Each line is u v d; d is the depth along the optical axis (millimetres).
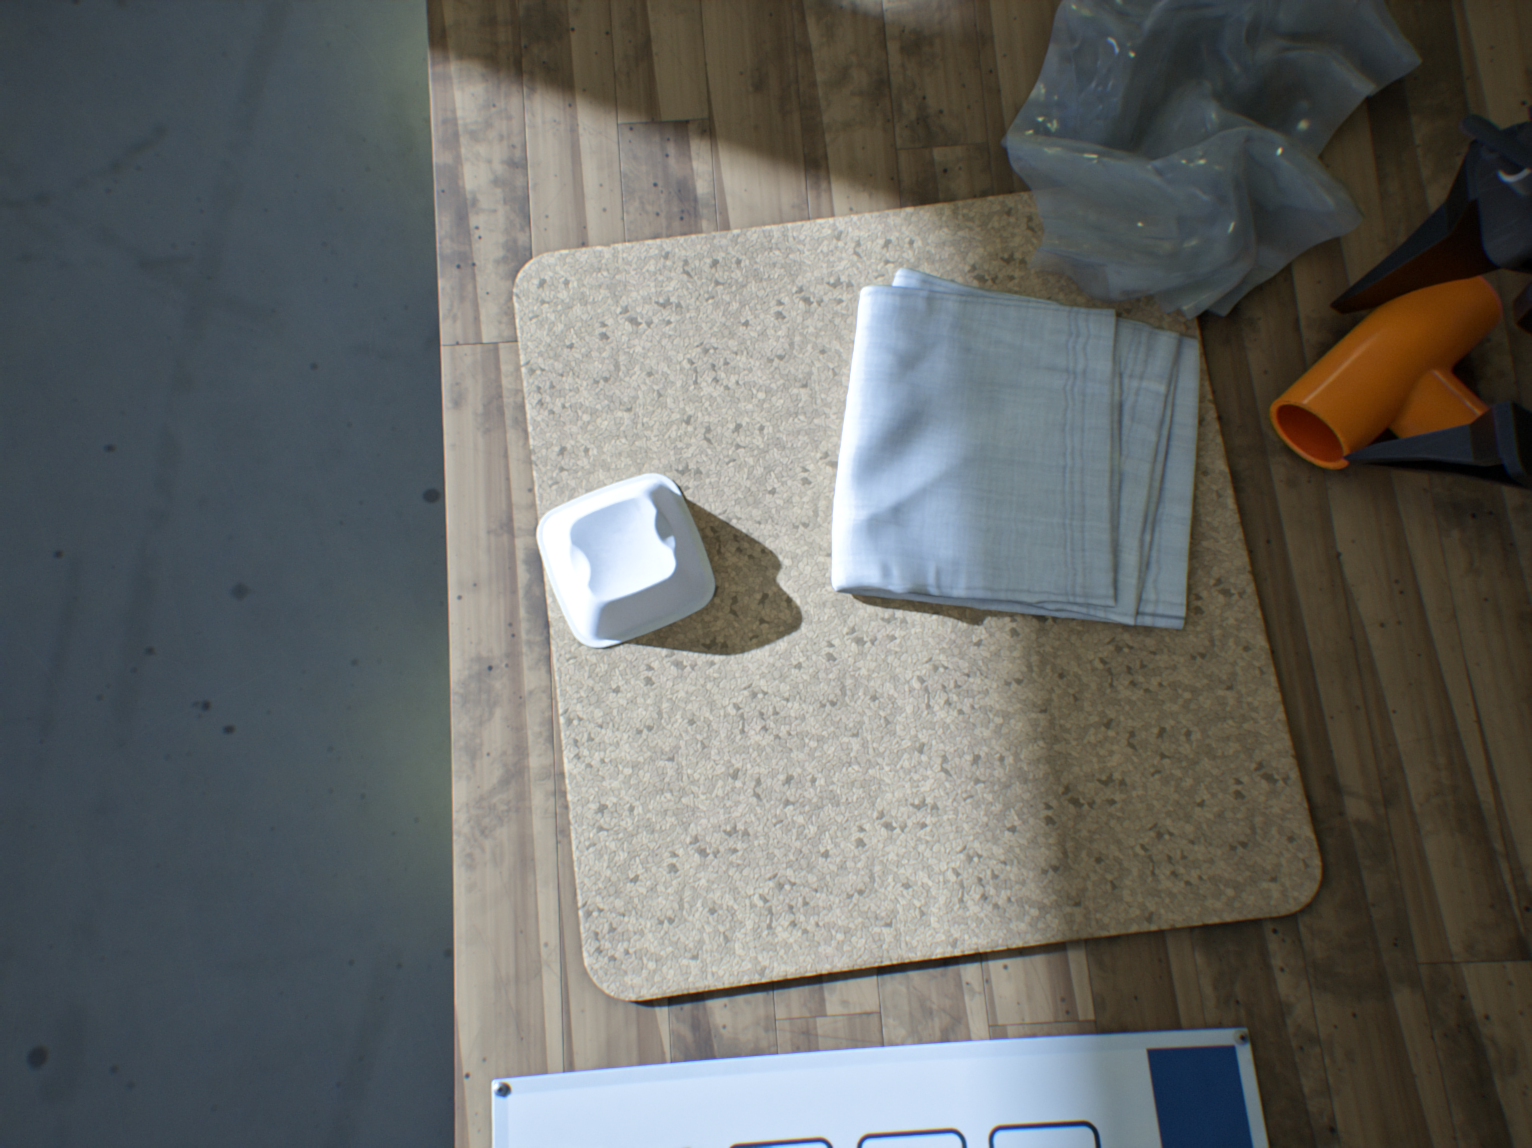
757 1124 610
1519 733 652
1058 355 677
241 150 1652
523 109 717
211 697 1514
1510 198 521
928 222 701
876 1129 610
